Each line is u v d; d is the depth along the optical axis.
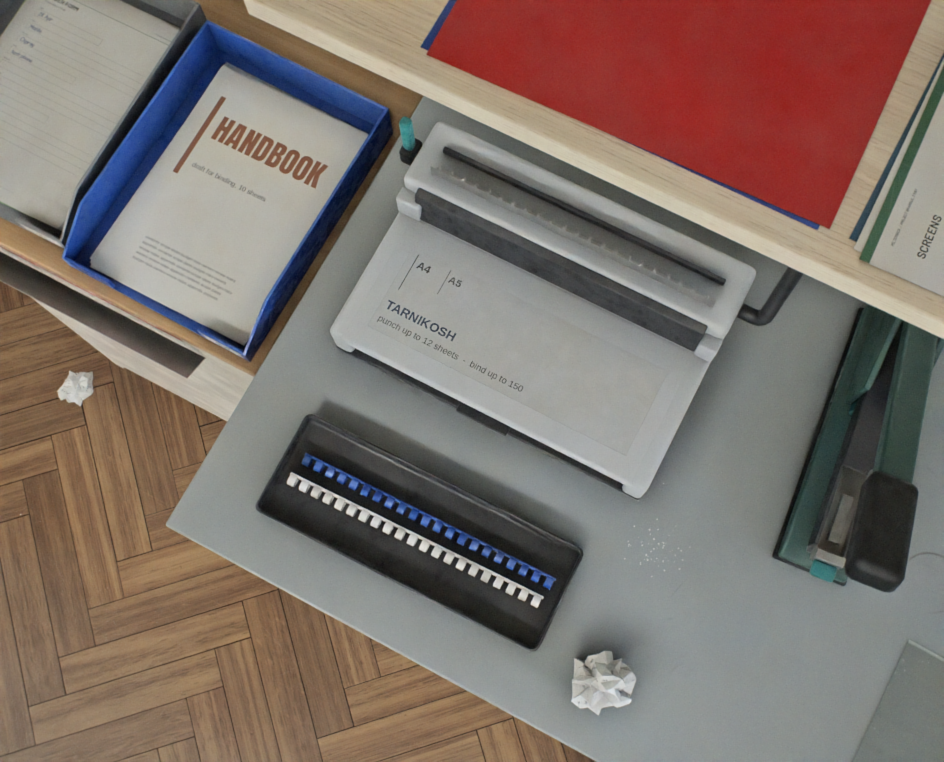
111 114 1.303
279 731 1.943
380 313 1.128
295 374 1.181
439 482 1.142
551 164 1.243
